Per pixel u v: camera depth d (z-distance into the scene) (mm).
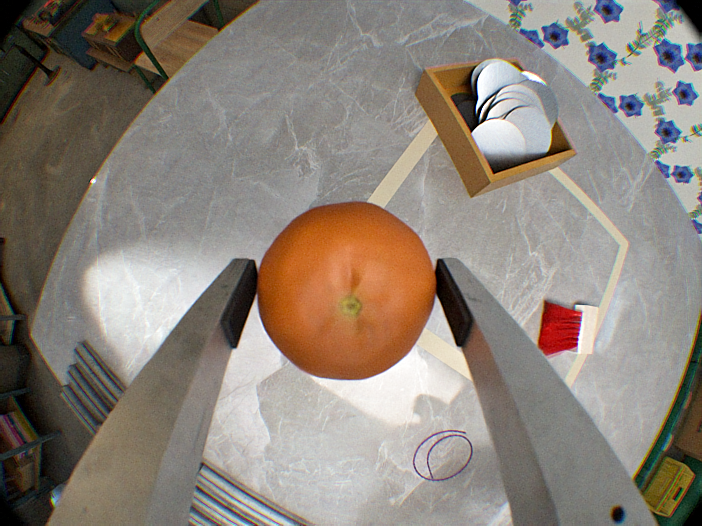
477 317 73
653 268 442
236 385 404
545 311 426
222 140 437
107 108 1373
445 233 432
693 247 456
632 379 419
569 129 461
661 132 387
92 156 1340
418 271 84
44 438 976
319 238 79
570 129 461
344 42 461
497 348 63
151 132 436
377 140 442
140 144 434
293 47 458
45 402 1177
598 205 448
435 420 407
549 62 478
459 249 431
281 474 392
